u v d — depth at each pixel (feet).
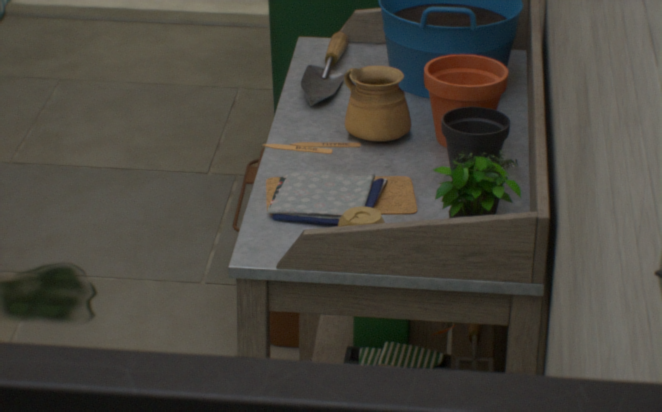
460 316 8.074
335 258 7.920
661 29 3.943
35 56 17.532
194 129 15.939
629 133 4.579
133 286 13.269
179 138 15.754
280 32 12.783
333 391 1.594
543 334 8.473
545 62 9.915
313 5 12.635
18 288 13.204
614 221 4.884
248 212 8.497
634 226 4.313
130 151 15.487
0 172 15.068
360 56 10.388
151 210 14.442
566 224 7.104
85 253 13.744
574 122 6.943
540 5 11.110
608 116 5.289
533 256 7.814
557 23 8.767
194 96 16.640
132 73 17.155
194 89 16.797
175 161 15.309
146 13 18.655
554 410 1.570
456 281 7.913
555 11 9.049
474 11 10.163
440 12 10.114
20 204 14.513
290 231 8.320
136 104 16.448
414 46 9.667
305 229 7.924
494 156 8.424
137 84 16.893
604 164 5.341
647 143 4.112
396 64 9.868
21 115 16.182
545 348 8.216
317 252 7.914
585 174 6.152
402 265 7.902
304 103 9.731
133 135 15.801
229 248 13.847
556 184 8.034
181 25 18.384
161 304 13.025
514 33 9.843
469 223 7.767
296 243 7.905
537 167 8.184
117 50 17.709
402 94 9.220
